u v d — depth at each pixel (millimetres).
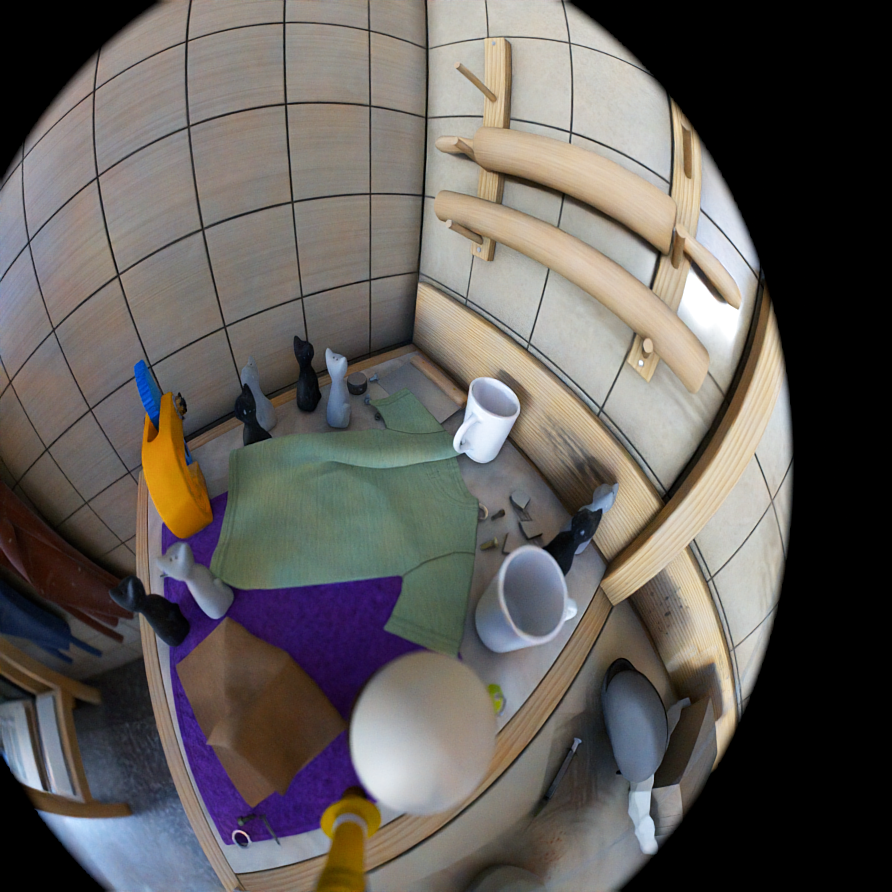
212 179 245
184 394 424
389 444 410
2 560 150
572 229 219
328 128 272
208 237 299
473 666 250
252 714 177
